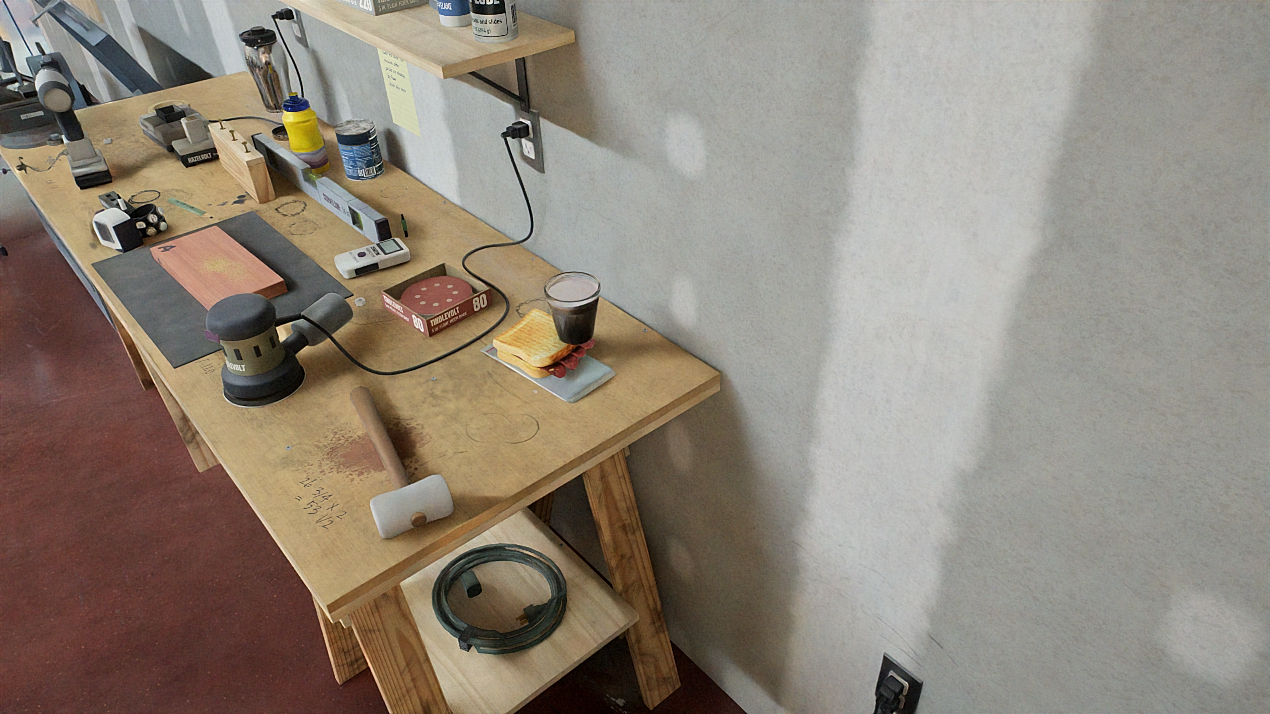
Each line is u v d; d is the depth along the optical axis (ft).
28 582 7.187
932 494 3.768
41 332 10.093
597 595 5.641
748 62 3.549
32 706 6.293
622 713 6.075
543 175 5.154
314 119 6.428
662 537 5.930
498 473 3.984
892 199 3.280
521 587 5.711
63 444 8.529
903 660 4.422
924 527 3.893
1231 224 2.443
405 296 5.062
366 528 3.743
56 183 6.616
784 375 4.202
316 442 4.195
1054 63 2.624
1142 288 2.702
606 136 4.508
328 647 5.868
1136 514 3.049
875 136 3.222
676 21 3.770
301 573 3.604
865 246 3.476
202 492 7.939
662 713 6.066
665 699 6.149
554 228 5.314
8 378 9.410
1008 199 2.919
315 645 6.601
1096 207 2.706
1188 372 2.704
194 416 4.380
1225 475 2.752
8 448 8.510
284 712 6.172
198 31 9.376
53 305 10.549
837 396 3.973
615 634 5.433
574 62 4.457
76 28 8.849
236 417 4.363
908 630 4.289
